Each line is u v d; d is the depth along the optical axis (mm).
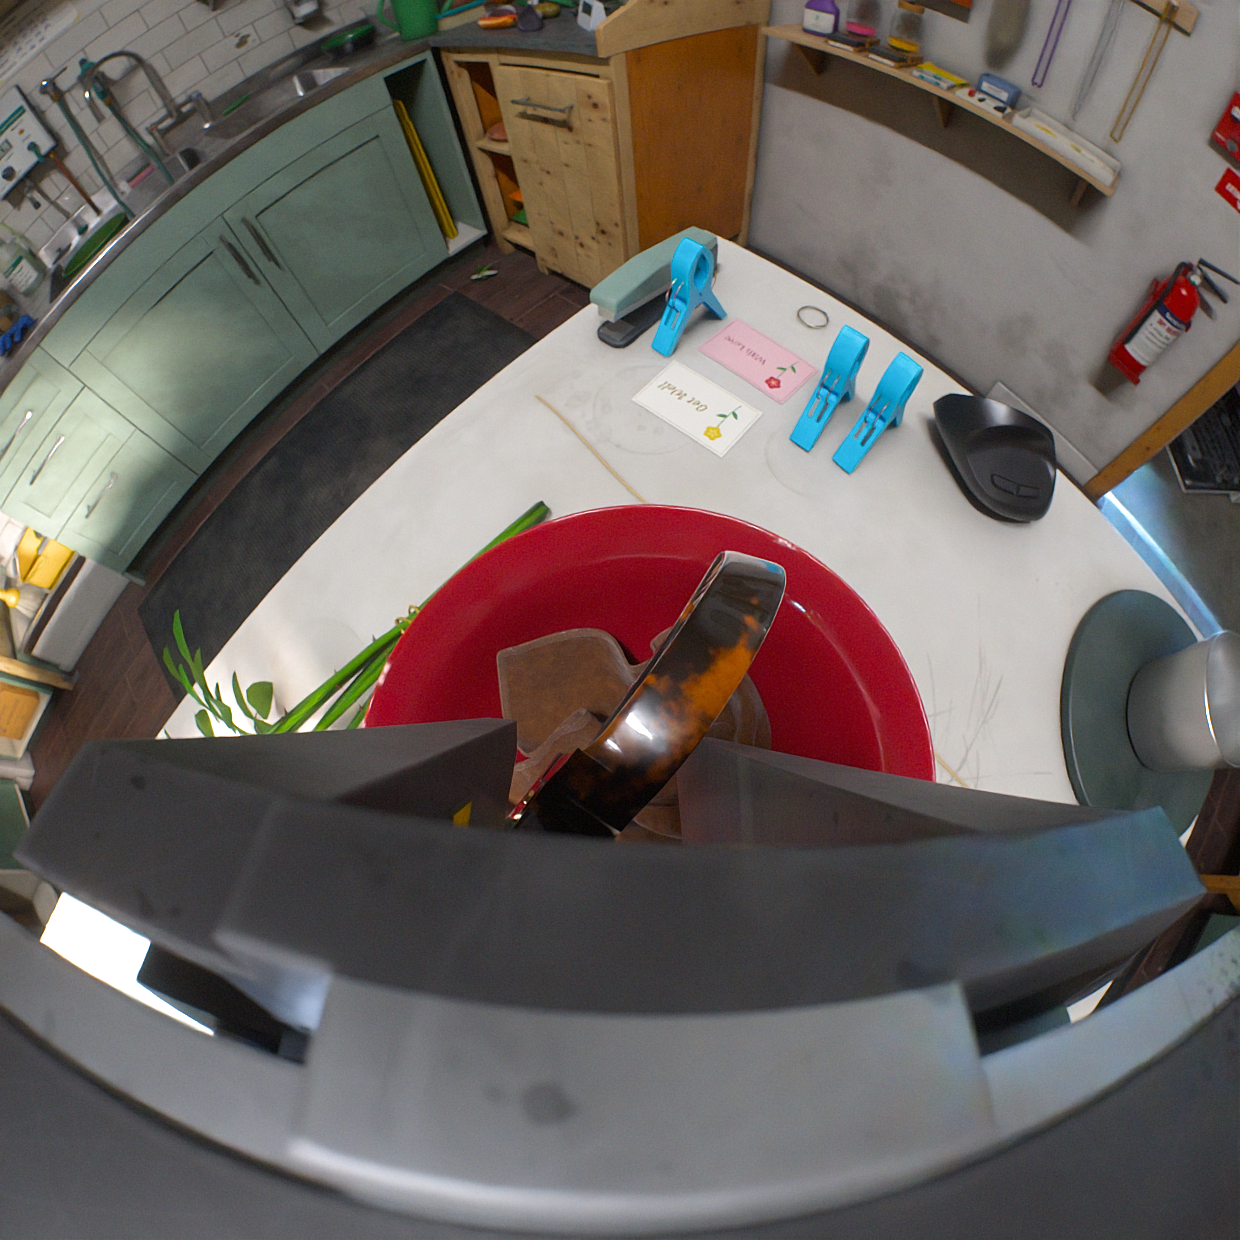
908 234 1166
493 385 439
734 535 269
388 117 1007
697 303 397
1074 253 814
